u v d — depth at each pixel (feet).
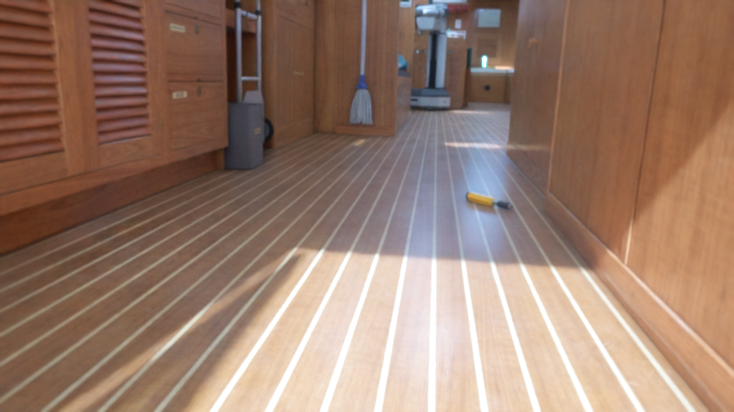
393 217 4.650
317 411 1.909
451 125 14.810
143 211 4.593
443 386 2.091
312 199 5.245
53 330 2.444
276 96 8.788
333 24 11.185
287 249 3.697
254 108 6.789
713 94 2.127
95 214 4.369
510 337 2.512
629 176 2.978
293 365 2.210
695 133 2.254
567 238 4.133
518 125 7.884
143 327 2.499
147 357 2.237
